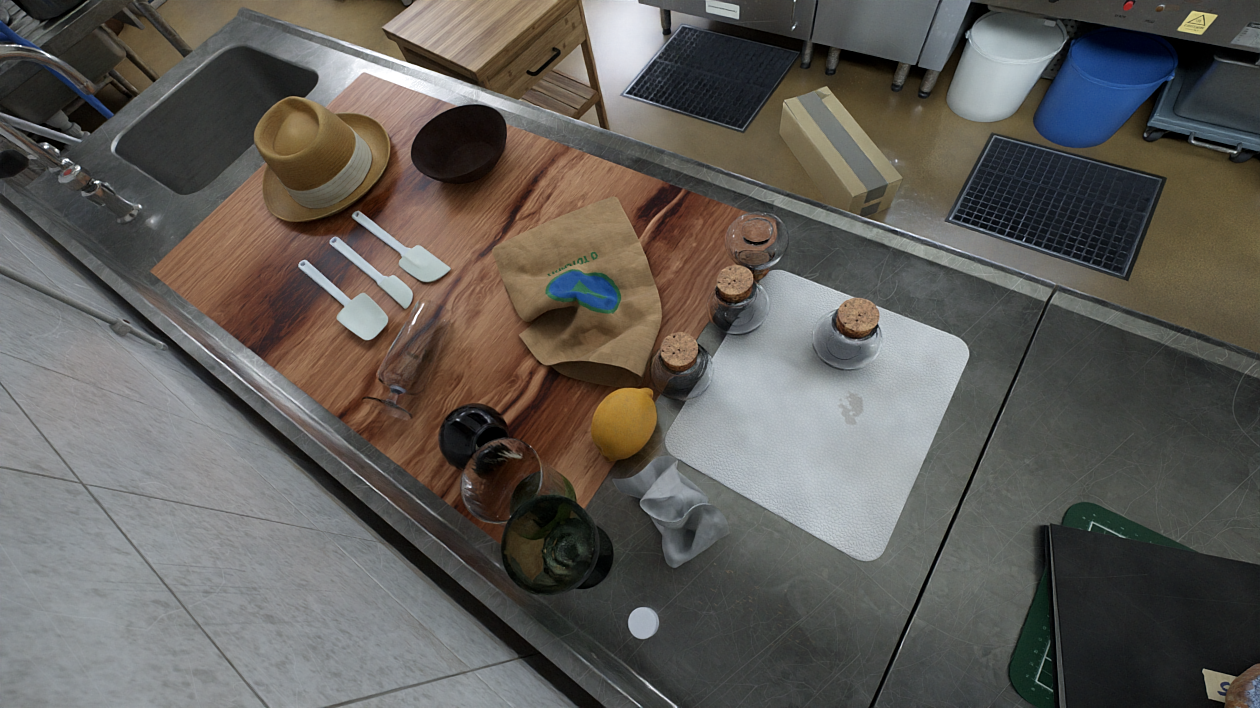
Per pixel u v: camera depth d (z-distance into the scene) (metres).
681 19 2.440
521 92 1.258
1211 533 0.514
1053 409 0.588
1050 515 0.544
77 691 0.175
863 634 0.528
